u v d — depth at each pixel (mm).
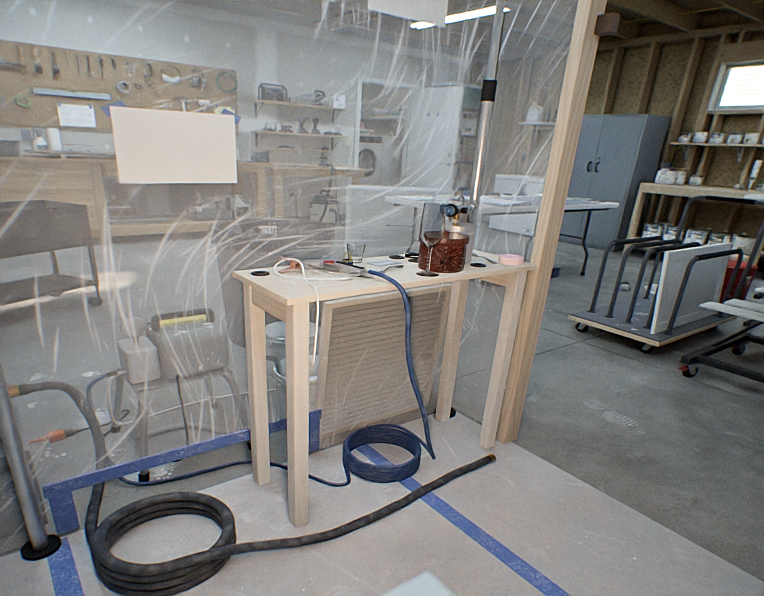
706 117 5140
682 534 1417
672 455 1798
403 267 1413
